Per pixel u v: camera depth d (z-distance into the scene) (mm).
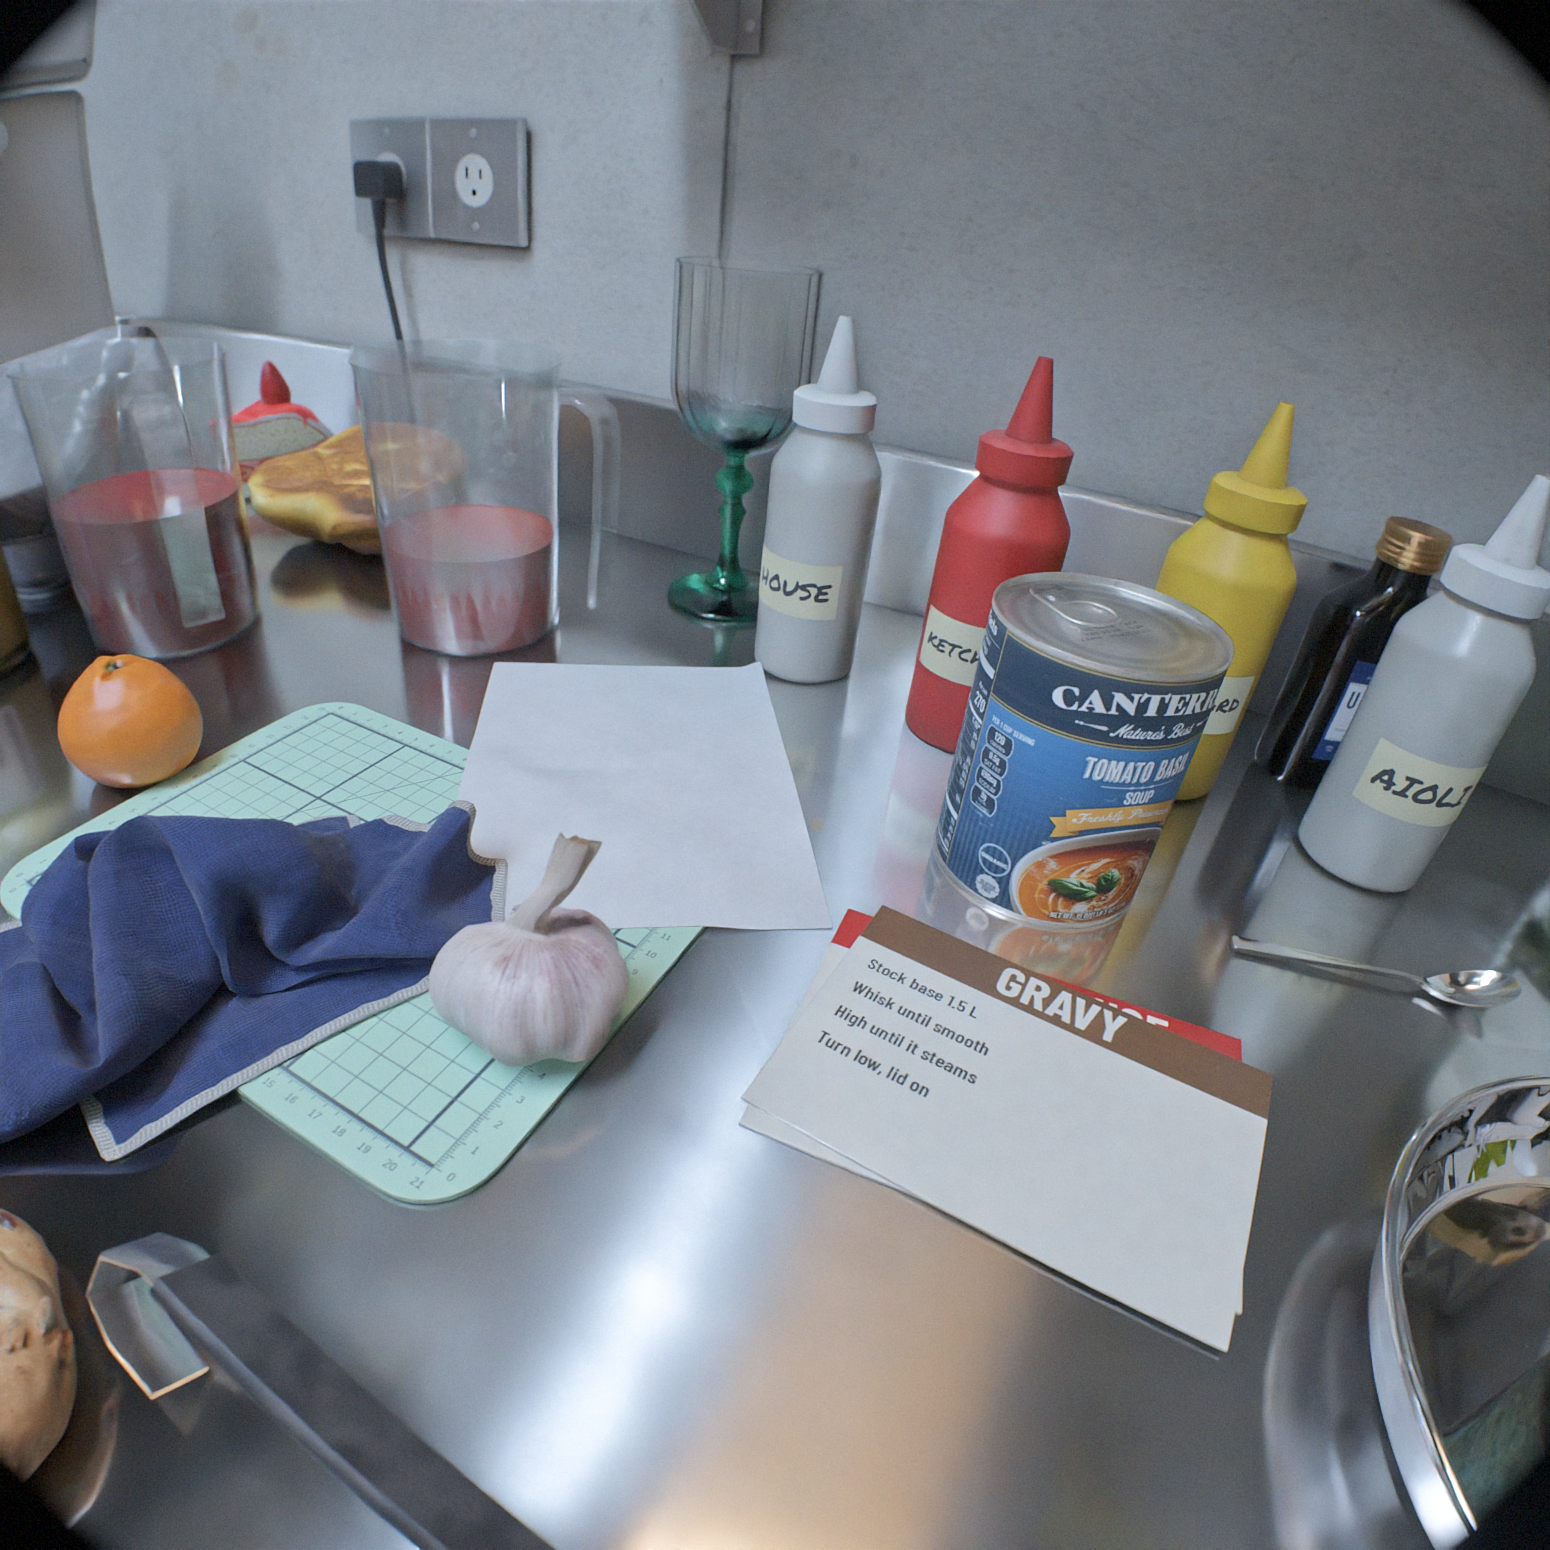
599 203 575
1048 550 390
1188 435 490
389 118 596
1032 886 340
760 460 588
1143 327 474
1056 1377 209
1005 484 384
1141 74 414
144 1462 168
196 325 773
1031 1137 264
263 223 705
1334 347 436
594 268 599
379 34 578
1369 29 358
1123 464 513
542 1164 246
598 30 518
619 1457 187
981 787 339
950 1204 244
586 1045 256
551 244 604
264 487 567
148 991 245
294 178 670
